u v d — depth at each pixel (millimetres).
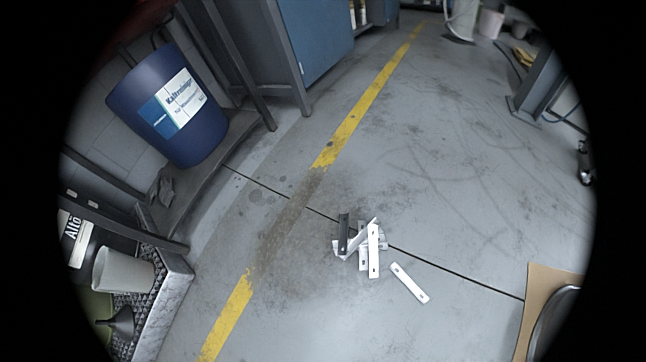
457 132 618
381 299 419
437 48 1053
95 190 452
